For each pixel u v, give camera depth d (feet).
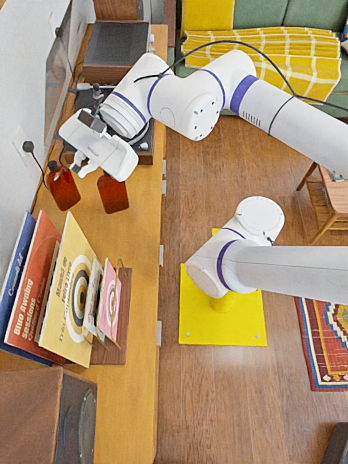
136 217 3.725
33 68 3.776
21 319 2.100
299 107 1.980
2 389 1.787
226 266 2.779
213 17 7.678
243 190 7.249
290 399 5.026
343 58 7.758
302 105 1.988
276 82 7.351
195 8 7.577
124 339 2.937
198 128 2.066
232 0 7.566
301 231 6.703
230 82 2.151
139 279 3.318
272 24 8.404
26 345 2.156
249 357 5.350
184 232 6.624
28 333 2.187
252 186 7.317
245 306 5.777
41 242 2.417
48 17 4.198
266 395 5.049
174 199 7.068
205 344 5.421
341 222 6.848
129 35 5.031
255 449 4.666
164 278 6.074
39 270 2.375
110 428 2.612
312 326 5.634
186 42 7.408
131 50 4.801
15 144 3.323
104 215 3.730
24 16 3.527
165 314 5.708
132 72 2.191
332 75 7.296
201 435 4.744
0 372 1.834
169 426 4.796
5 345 2.092
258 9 8.089
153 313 3.133
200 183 7.327
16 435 1.674
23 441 1.661
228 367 5.260
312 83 7.369
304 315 5.737
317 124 1.921
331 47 7.578
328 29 8.506
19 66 3.432
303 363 5.316
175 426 4.798
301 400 5.021
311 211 6.984
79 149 2.270
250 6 8.045
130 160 2.183
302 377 5.201
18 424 1.701
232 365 5.278
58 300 2.189
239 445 4.688
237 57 2.219
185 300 5.812
